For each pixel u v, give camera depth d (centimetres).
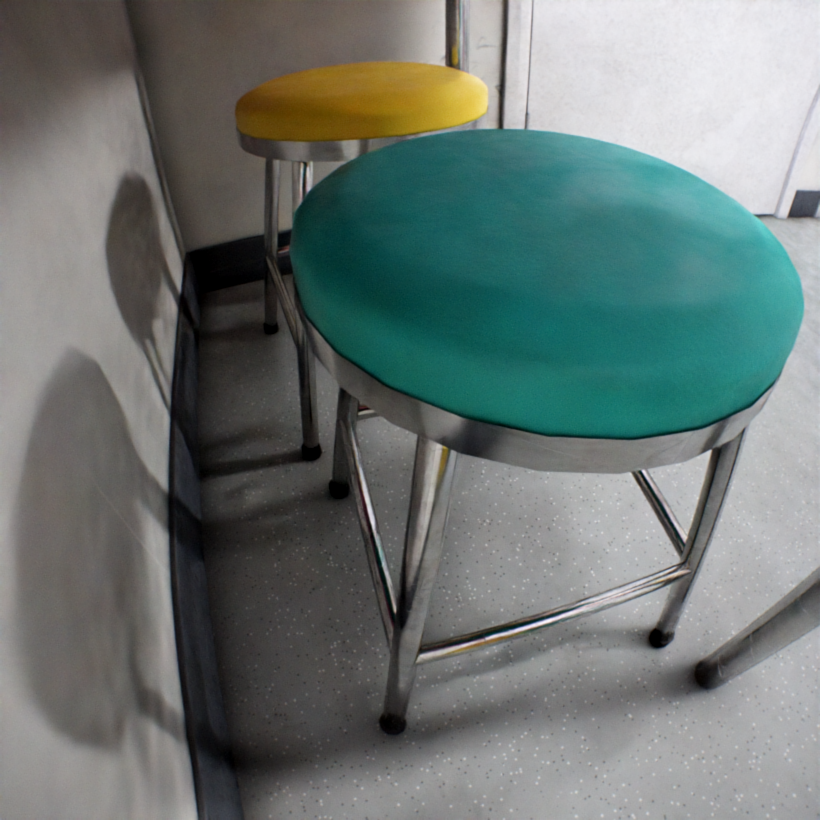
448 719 46.2
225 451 71.6
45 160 32.9
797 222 134.0
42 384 29.8
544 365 18.0
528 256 21.1
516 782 40.9
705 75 96.2
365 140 45.8
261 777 41.1
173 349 71.9
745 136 111.3
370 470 69.2
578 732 44.3
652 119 102.4
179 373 69.8
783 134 113.5
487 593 56.5
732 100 102.5
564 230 22.8
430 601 31.3
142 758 27.2
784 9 88.1
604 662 49.7
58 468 29.9
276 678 49.1
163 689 35.3
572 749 43.0
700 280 20.2
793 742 40.3
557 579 57.3
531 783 40.8
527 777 41.2
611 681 48.0
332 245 23.1
